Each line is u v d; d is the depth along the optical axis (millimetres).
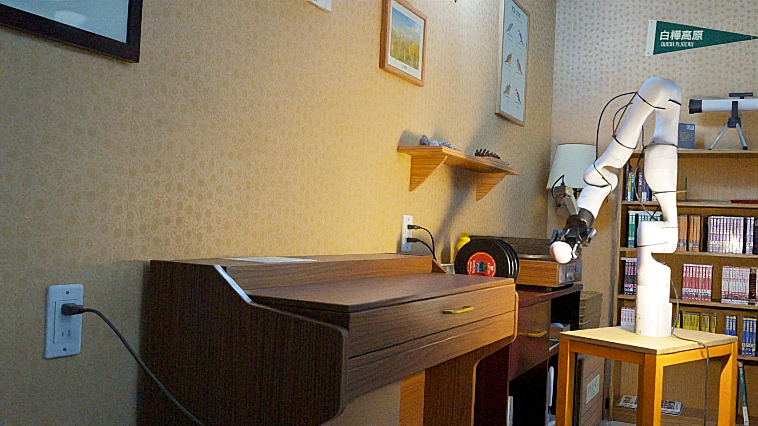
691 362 3721
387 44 2195
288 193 1791
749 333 3412
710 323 3687
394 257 1962
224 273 1288
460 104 2821
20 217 1131
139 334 1365
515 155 3503
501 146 3302
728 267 3454
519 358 2182
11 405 1128
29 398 1156
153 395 1338
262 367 1228
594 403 3351
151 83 1370
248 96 1635
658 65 3860
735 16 3696
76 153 1222
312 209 1892
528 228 3756
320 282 1587
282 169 1764
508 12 3277
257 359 1233
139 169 1350
